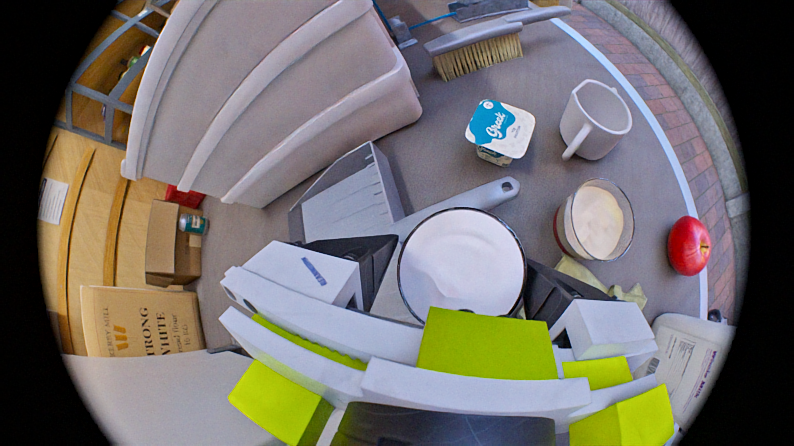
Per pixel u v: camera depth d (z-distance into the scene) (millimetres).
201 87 109
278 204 364
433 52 213
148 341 283
